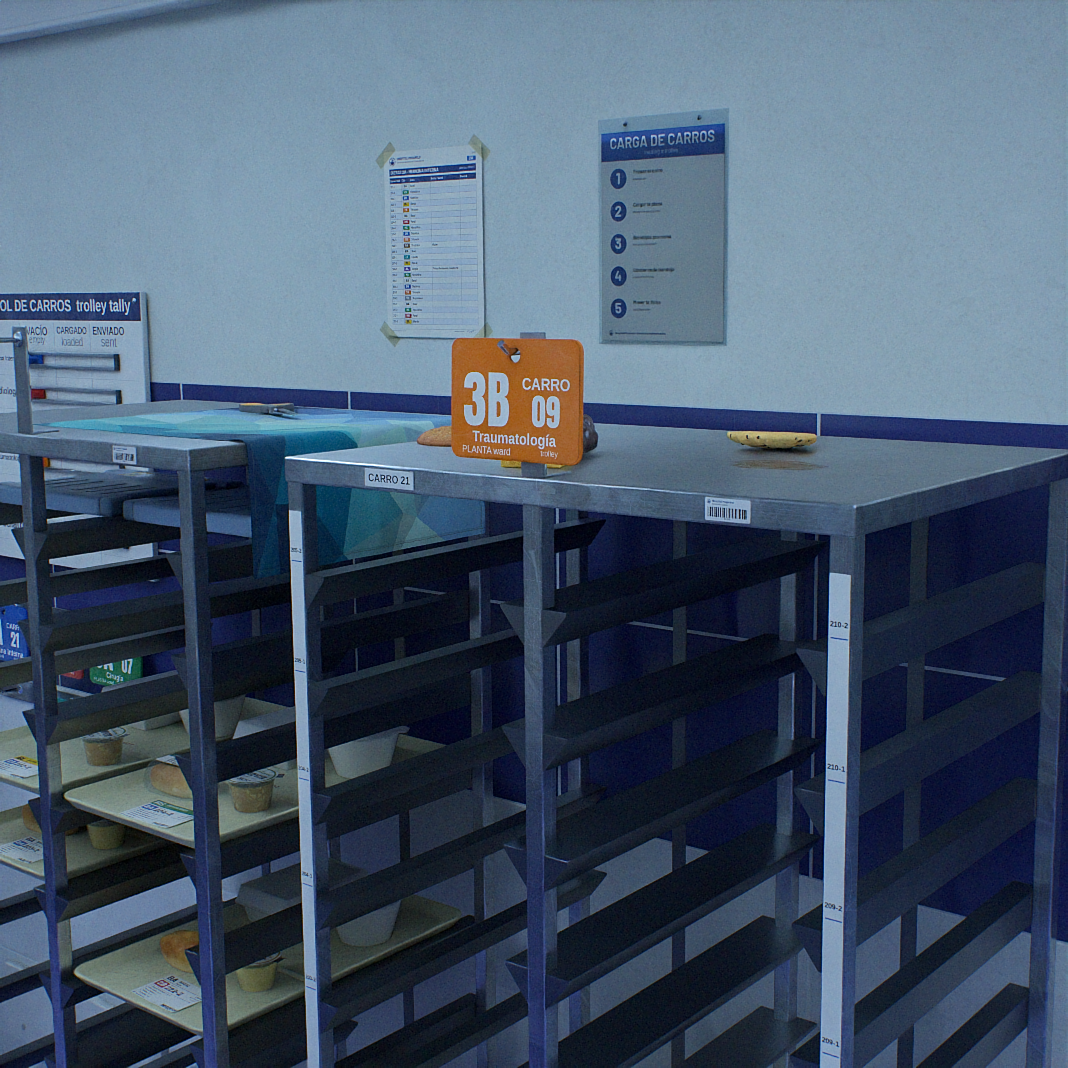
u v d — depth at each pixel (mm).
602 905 2461
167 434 2155
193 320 2908
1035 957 1930
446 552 2013
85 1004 3391
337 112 2608
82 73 3024
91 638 2293
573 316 2352
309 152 2661
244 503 2267
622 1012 1910
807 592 2158
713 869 2008
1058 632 1860
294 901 2459
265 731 2172
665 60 2195
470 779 2478
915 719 2005
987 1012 1900
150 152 2925
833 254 2069
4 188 3234
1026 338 1920
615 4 2235
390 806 2343
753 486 1538
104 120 2999
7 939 3598
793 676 2095
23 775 2412
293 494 1858
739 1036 2131
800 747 2071
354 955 2394
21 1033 3573
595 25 2261
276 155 2713
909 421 2031
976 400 1970
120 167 2987
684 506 1513
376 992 1984
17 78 3158
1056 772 1884
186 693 2411
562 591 1742
